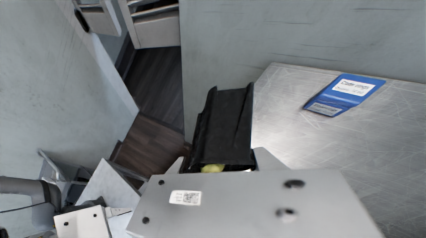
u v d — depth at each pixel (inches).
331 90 8.27
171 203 3.20
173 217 2.90
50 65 26.22
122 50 49.21
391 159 8.07
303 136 9.94
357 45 8.15
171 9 14.65
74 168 48.27
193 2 11.07
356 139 8.70
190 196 3.05
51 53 25.26
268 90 10.83
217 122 3.86
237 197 2.51
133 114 52.64
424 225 7.62
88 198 24.44
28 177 37.76
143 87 51.94
